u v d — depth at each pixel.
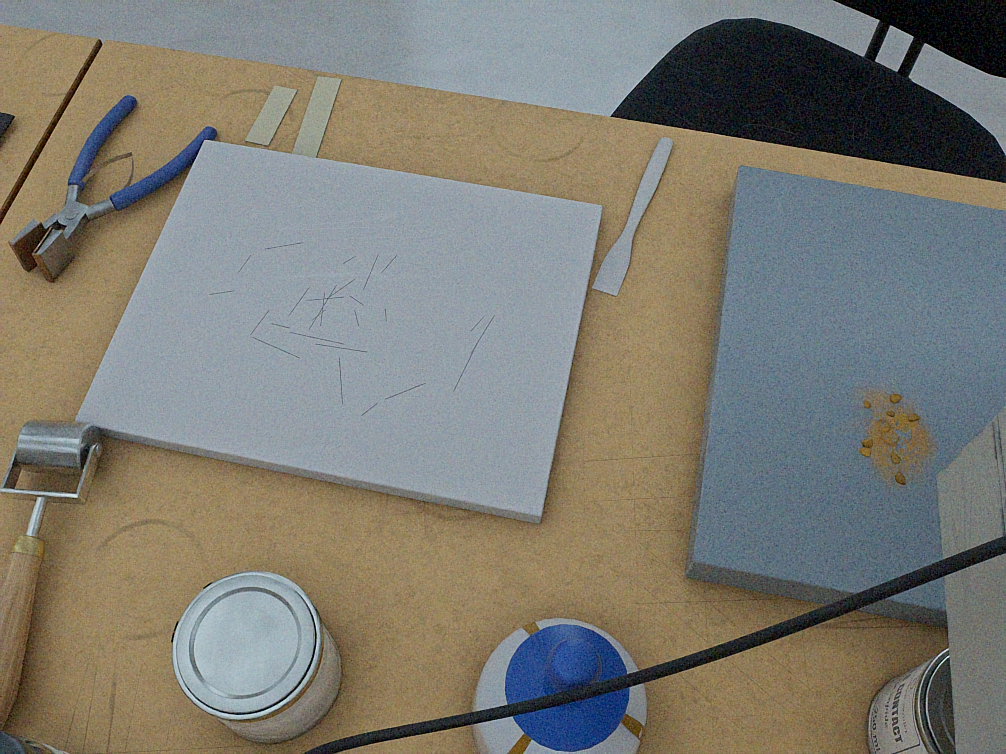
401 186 0.704
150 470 0.613
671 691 0.551
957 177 0.731
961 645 0.366
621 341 0.661
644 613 0.572
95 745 0.535
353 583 0.580
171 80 0.774
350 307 0.654
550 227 0.687
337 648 0.557
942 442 0.593
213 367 0.632
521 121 0.754
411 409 0.618
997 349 0.625
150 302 0.655
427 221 0.689
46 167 0.731
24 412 0.632
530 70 1.827
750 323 0.633
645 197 0.714
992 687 0.337
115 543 0.590
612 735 0.475
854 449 0.590
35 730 0.538
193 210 0.693
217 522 0.597
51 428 0.592
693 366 0.652
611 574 0.583
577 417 0.633
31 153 0.737
